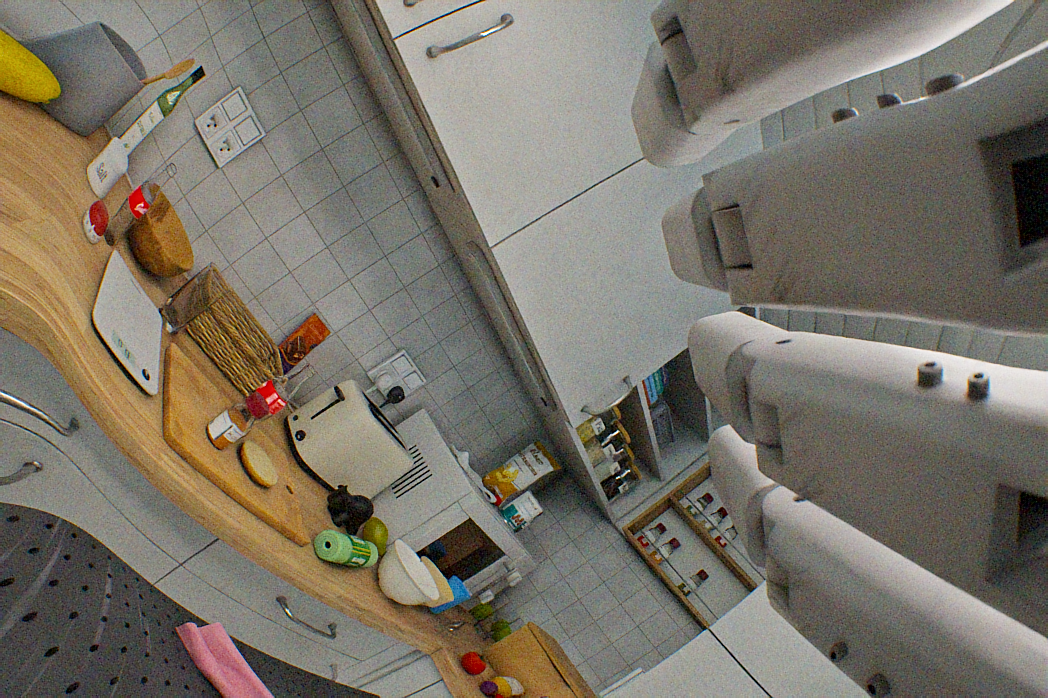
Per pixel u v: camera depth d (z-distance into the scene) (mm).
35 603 267
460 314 1401
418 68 696
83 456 468
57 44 481
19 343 359
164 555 626
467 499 1208
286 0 763
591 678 1460
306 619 868
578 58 803
